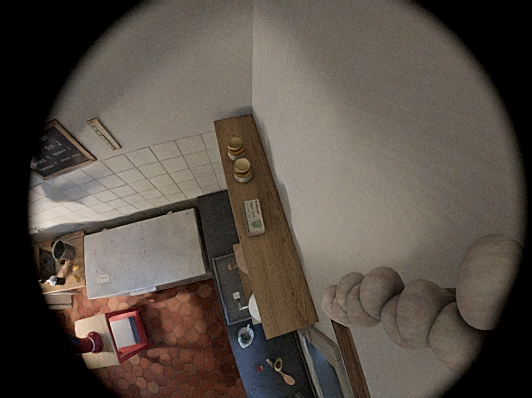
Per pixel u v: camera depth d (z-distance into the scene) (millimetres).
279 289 741
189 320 2076
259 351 1343
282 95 521
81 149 785
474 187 132
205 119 966
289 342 1389
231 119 994
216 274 1472
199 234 1668
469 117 120
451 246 165
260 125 896
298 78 398
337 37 239
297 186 598
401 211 226
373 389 370
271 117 684
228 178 876
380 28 168
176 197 1614
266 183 888
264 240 800
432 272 193
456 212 154
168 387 1758
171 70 661
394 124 202
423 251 203
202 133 1052
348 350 473
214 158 1295
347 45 227
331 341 601
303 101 409
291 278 760
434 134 158
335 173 362
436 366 190
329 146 358
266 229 816
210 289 2228
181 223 1617
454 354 74
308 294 746
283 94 511
